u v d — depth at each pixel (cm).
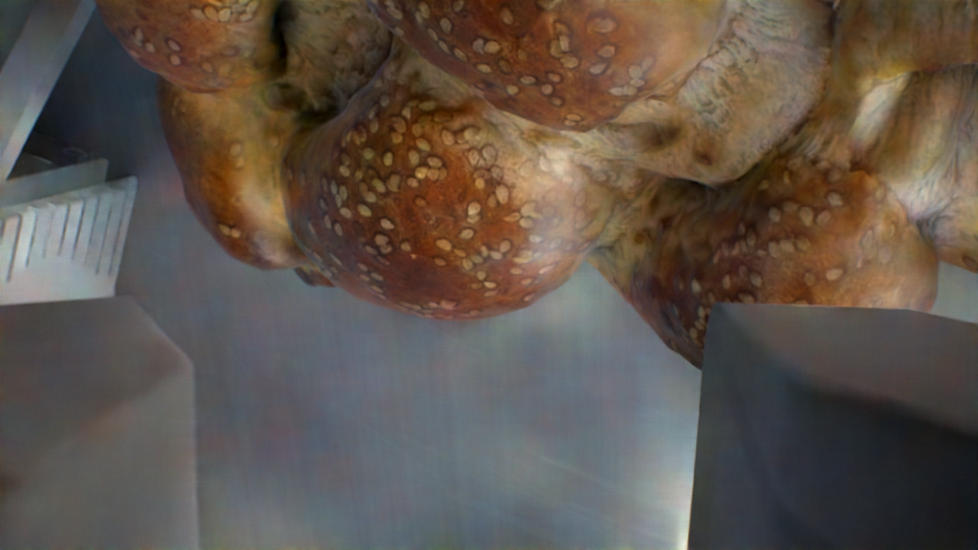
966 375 7.1
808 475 7.0
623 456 42.9
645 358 40.5
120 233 41.9
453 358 43.1
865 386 6.8
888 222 28.3
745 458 8.2
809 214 28.1
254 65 31.8
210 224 35.5
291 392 46.6
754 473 7.9
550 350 41.6
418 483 46.9
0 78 37.1
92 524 5.7
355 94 31.1
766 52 27.8
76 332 7.8
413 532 48.4
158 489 6.4
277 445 48.4
